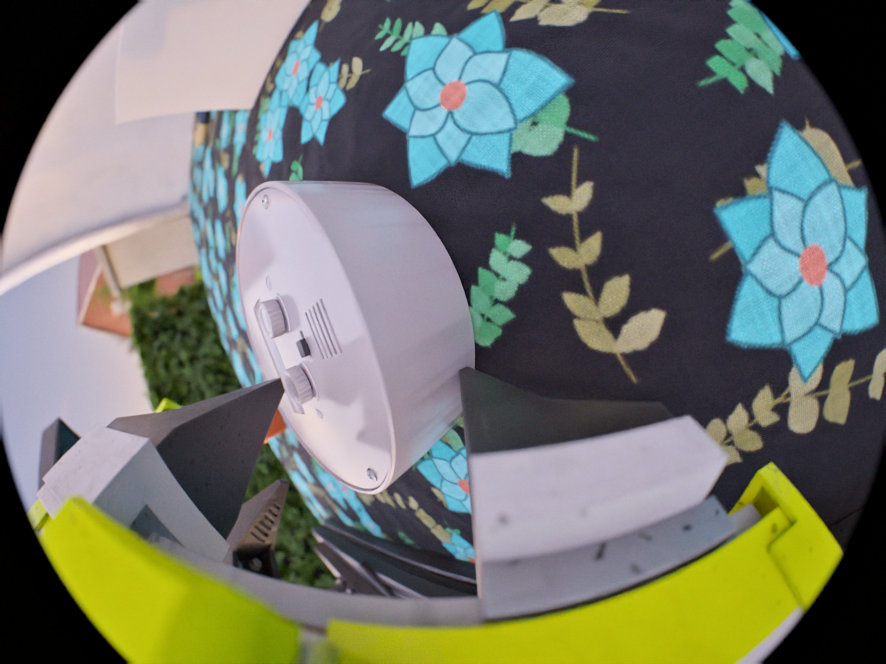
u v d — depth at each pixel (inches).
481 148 2.93
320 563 52.80
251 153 7.05
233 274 11.88
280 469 61.26
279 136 5.63
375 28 2.96
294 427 5.83
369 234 2.90
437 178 3.43
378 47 3.10
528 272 3.14
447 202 3.48
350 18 3.11
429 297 3.22
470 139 2.96
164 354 50.97
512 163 2.79
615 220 2.36
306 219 2.73
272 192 3.13
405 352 2.88
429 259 3.38
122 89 2.26
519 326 3.44
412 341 2.96
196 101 4.65
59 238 9.92
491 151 2.87
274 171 6.22
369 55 3.26
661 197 2.00
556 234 2.79
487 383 2.94
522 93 2.38
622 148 2.05
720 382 2.08
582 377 3.12
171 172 17.99
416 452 3.55
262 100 5.82
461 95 2.78
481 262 3.48
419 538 7.75
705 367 2.16
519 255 3.14
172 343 54.84
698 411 2.30
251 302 5.07
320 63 3.95
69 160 6.49
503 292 3.43
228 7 2.37
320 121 4.48
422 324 3.09
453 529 6.19
